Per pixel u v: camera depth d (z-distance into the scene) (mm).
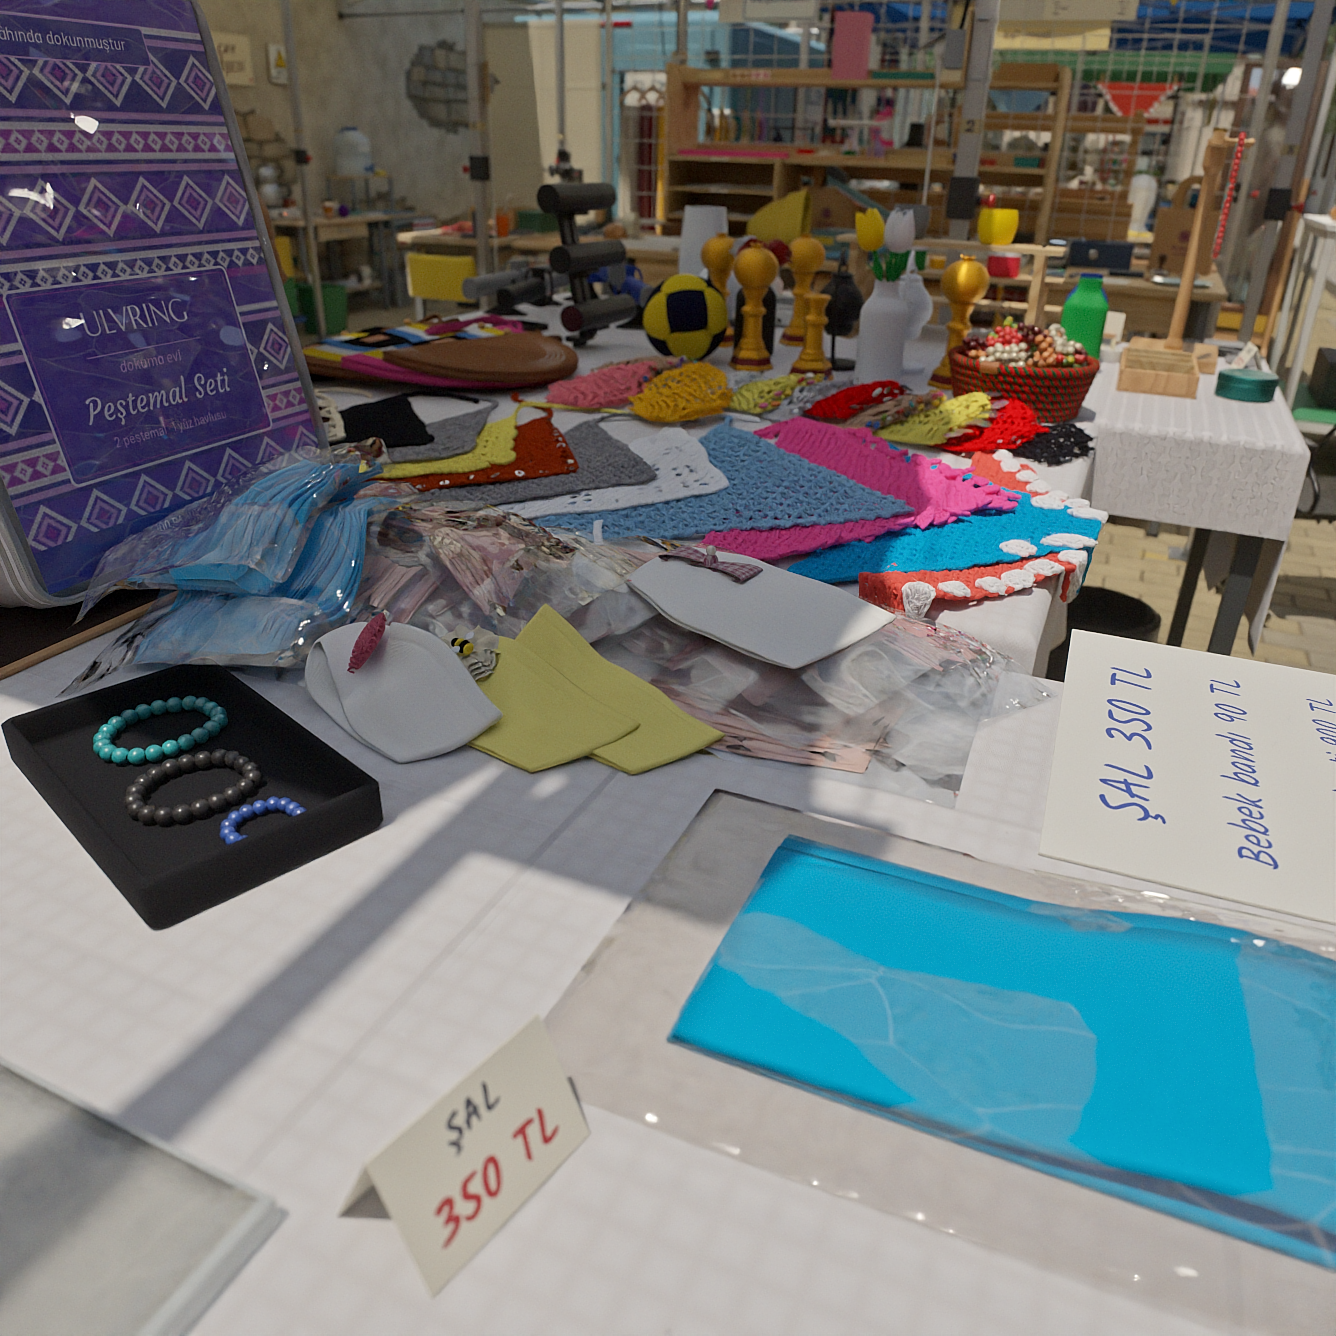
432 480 1039
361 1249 321
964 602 806
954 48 1934
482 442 1161
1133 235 5183
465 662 639
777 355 1757
